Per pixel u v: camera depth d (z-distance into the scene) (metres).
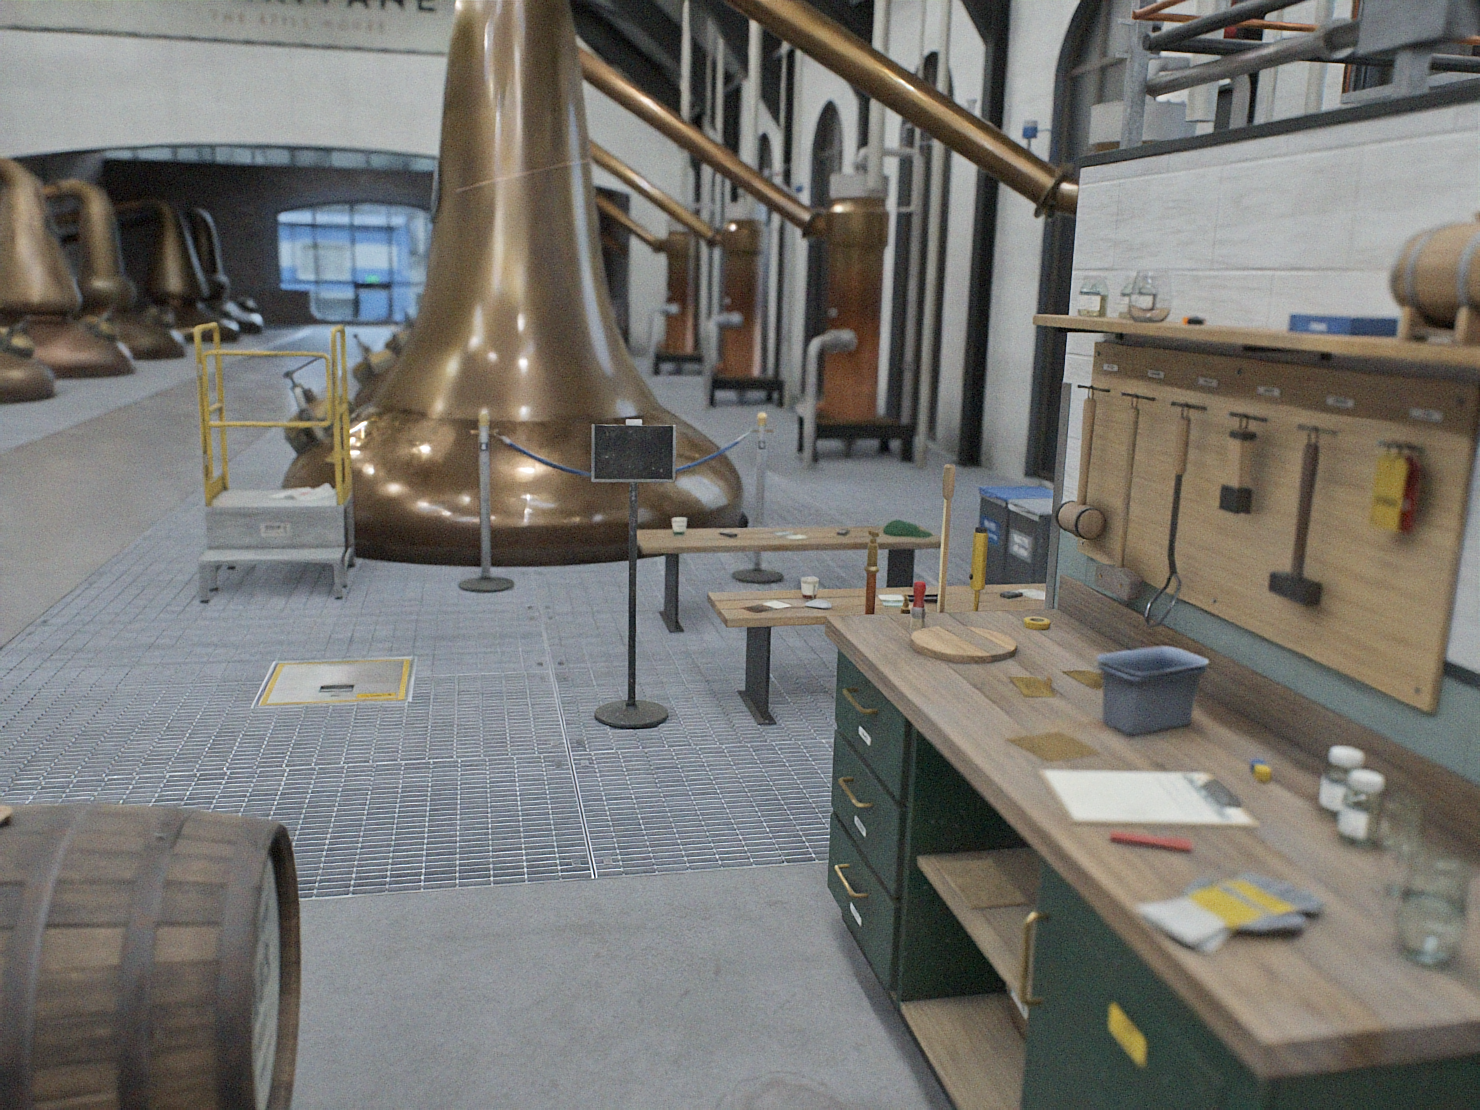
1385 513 2.162
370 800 4.280
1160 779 2.283
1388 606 2.237
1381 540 2.252
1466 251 1.850
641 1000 3.112
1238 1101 1.592
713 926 3.477
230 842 2.262
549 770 4.566
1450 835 2.092
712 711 5.240
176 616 6.391
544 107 8.275
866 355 12.384
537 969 3.239
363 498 7.792
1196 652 2.822
